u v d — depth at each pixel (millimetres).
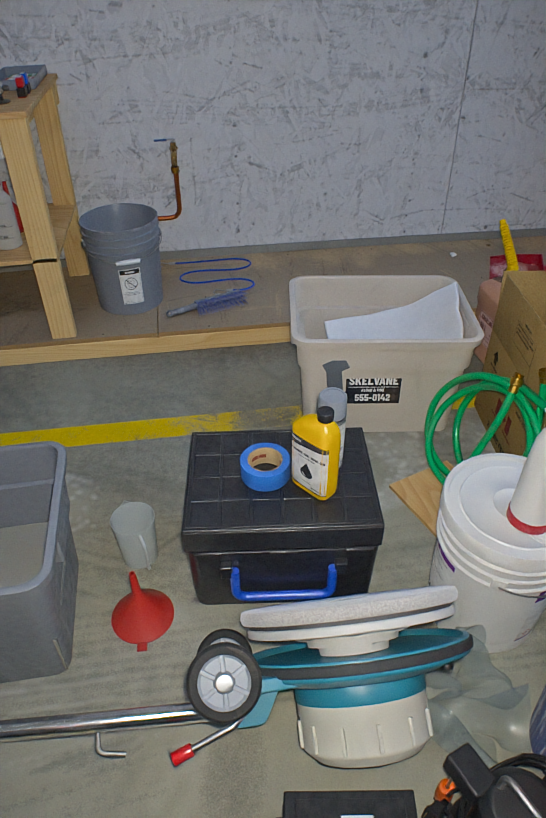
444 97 2563
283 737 1250
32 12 2170
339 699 1055
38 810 1140
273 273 2718
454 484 1317
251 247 2869
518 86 2573
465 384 2208
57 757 1218
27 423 2056
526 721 1266
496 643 1362
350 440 1529
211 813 1138
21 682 1344
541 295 1871
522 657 1381
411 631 1333
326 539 1337
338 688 1059
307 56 2395
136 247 2276
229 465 1463
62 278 2166
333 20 2326
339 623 1015
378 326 2099
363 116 2568
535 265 2757
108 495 1793
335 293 2088
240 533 1314
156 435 2002
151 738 1249
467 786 955
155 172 2594
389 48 2415
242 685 980
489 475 1337
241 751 1228
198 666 975
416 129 2632
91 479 1845
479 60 2487
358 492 1390
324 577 1429
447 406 1843
